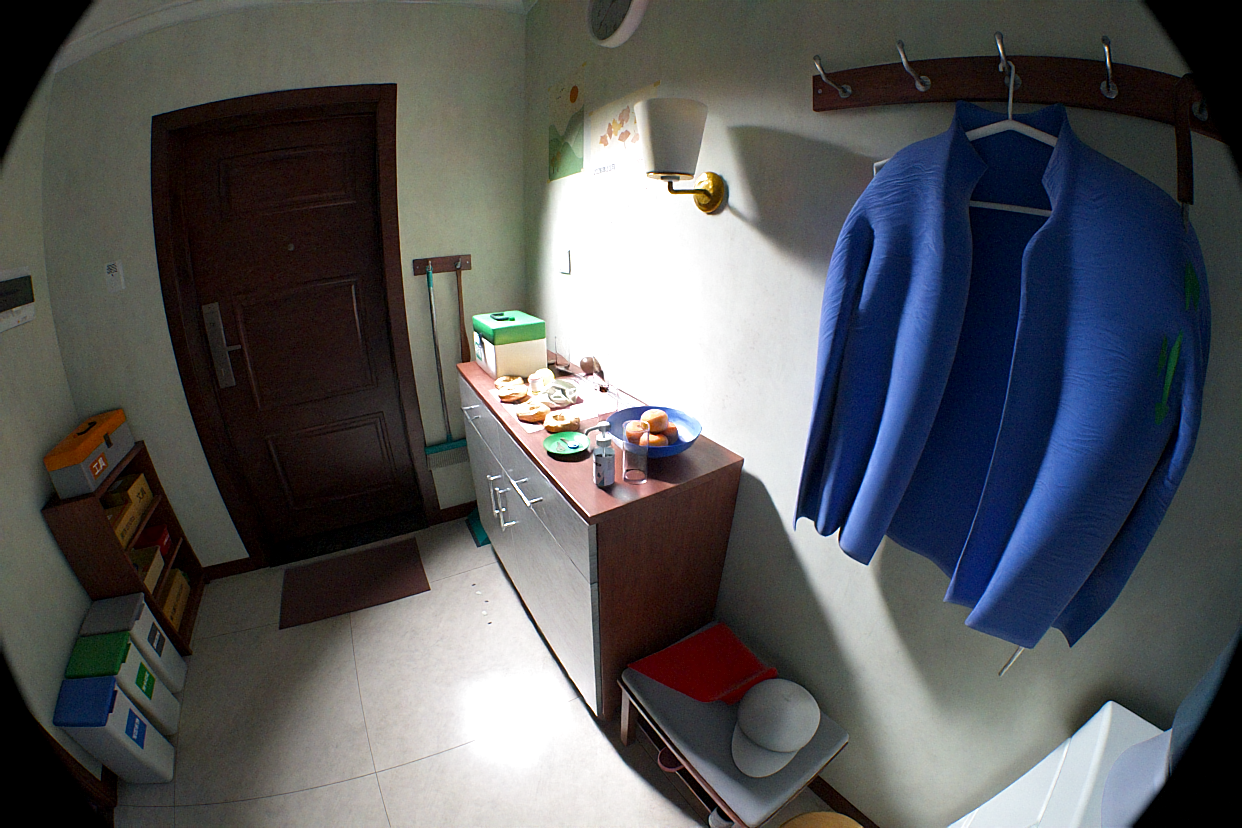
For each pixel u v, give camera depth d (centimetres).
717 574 106.7
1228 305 15.0
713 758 69.9
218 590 139.6
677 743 74.8
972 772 48.1
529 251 183.6
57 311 75.0
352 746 94.0
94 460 78.8
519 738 107.4
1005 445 40.4
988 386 46.3
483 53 143.3
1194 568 20.0
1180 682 17.2
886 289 51.5
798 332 77.3
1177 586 22.1
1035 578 35.5
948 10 34.5
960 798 49.0
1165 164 18.3
